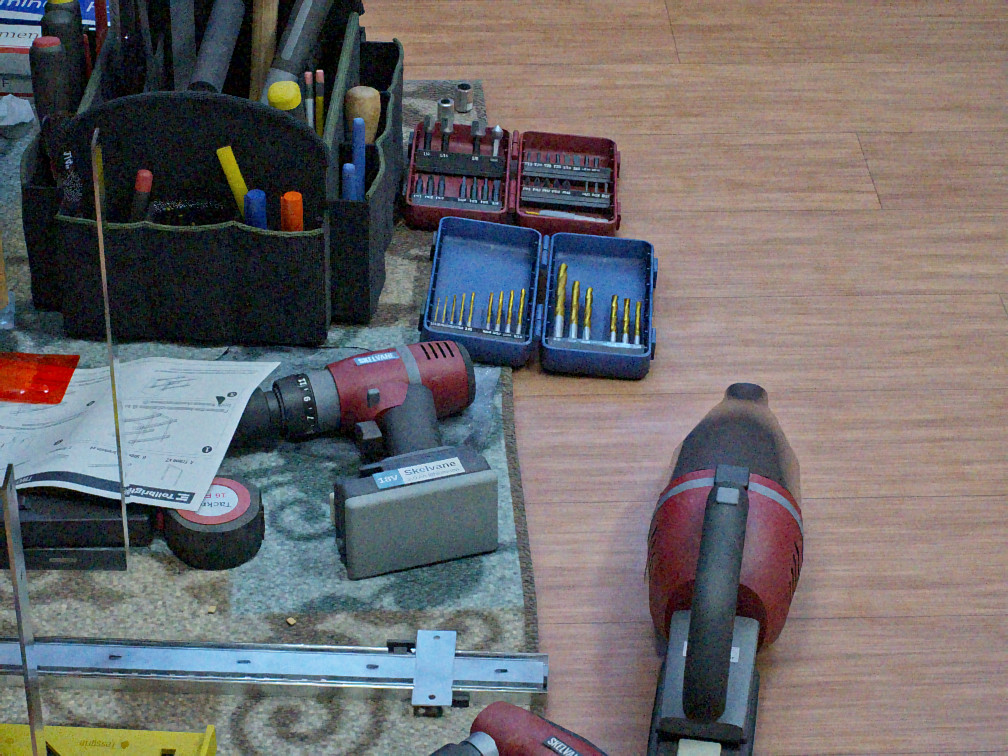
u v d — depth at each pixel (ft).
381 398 6.884
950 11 9.316
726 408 6.760
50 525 6.565
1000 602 6.562
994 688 6.290
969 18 9.273
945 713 6.212
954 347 7.519
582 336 7.487
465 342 7.291
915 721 6.186
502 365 7.343
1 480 6.774
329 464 6.935
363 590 6.502
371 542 6.474
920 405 7.273
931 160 8.420
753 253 7.922
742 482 6.251
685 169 8.337
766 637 6.172
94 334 7.384
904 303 7.708
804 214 8.120
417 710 6.138
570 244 7.822
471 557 6.620
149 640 6.263
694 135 8.523
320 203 7.247
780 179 8.297
